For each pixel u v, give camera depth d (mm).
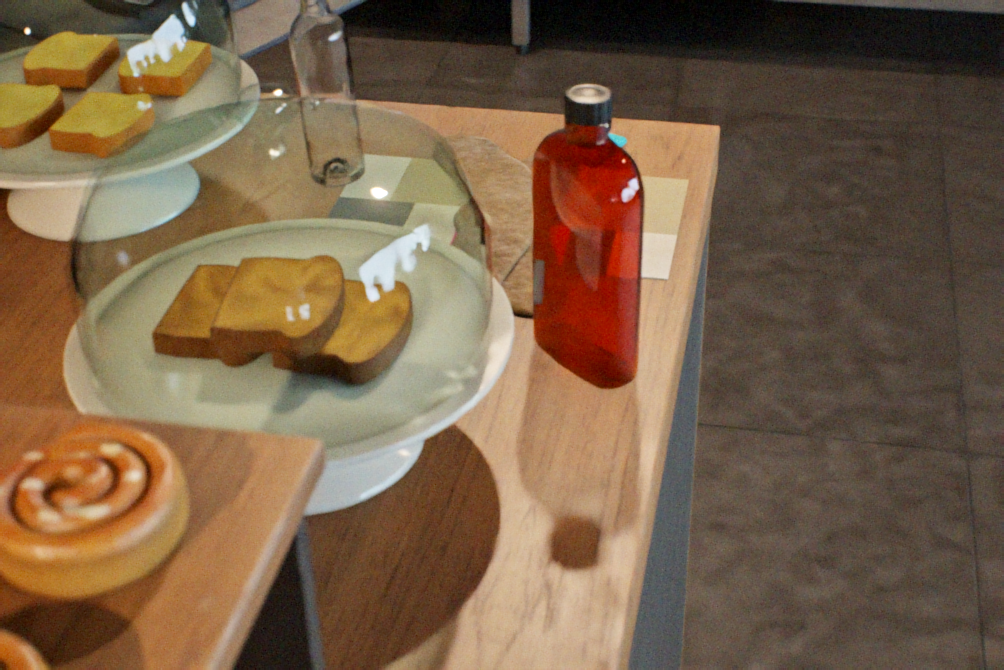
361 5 4061
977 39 3806
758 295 2826
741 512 2314
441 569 918
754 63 3705
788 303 2802
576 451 1012
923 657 2058
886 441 2454
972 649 2069
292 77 3679
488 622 880
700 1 4047
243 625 545
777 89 3578
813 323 2745
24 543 537
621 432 1028
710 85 3603
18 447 622
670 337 1123
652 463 1000
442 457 1009
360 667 852
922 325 2734
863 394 2562
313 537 944
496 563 922
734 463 2413
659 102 3529
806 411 2525
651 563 1074
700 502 2335
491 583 907
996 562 2212
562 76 3659
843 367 2628
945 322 2741
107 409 910
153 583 553
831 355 2659
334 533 947
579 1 4060
